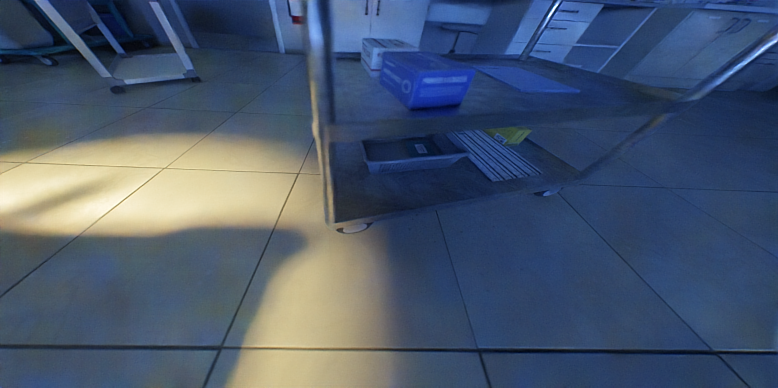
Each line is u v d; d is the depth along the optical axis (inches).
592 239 23.39
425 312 16.87
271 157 32.13
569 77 23.11
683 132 48.43
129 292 16.84
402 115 12.54
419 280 18.83
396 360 14.49
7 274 17.38
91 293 16.64
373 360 14.42
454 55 27.92
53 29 73.03
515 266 20.39
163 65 60.59
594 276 20.03
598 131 46.25
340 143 28.34
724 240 24.29
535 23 63.23
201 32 88.15
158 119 39.62
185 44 91.32
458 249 21.51
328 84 8.40
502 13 72.94
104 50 79.87
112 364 13.58
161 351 14.19
